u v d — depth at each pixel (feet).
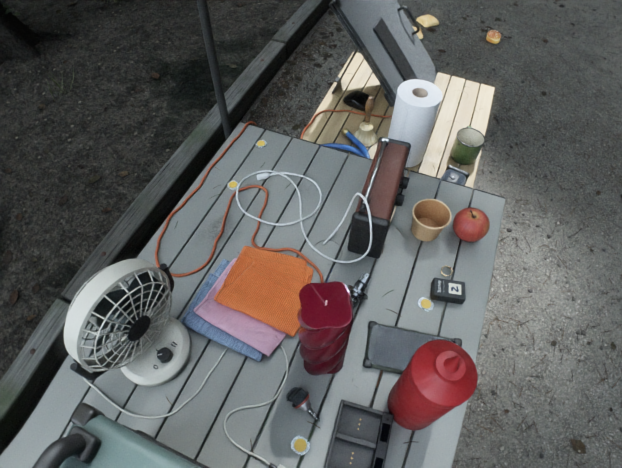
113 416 2.023
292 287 2.389
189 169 5.865
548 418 4.194
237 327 2.214
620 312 4.887
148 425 2.005
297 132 6.679
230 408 2.061
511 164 6.311
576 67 8.028
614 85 7.725
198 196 2.839
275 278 2.412
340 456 1.896
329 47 8.057
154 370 2.076
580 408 4.235
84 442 1.254
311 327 1.609
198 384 2.127
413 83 3.734
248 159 3.046
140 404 2.062
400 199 2.629
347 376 2.155
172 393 2.098
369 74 5.068
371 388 2.121
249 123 3.250
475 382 1.541
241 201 2.819
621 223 5.697
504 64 7.893
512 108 7.096
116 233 5.111
